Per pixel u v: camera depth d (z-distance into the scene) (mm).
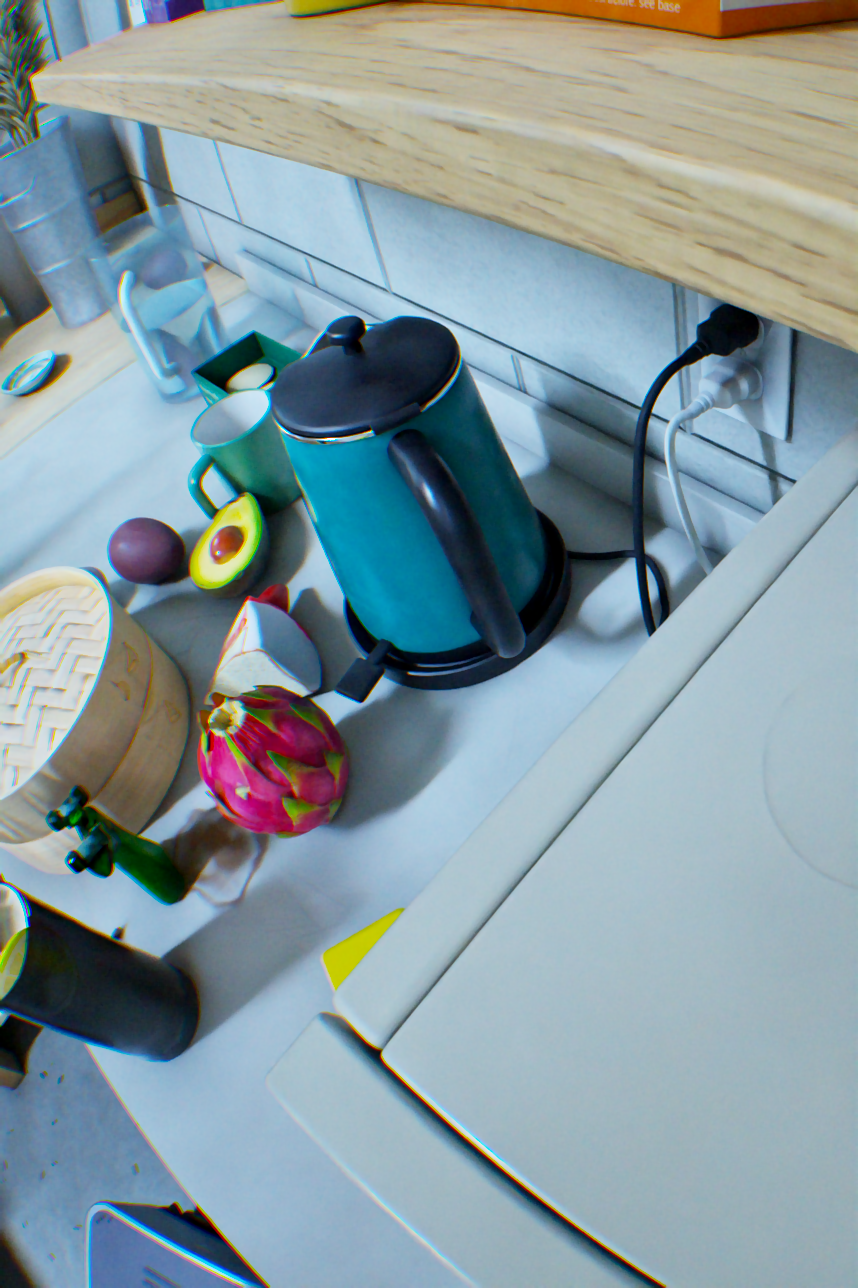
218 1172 240
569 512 602
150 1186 643
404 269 594
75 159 629
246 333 744
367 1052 141
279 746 335
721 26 145
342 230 611
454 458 394
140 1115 243
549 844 185
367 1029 142
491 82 116
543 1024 152
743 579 252
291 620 461
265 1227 229
